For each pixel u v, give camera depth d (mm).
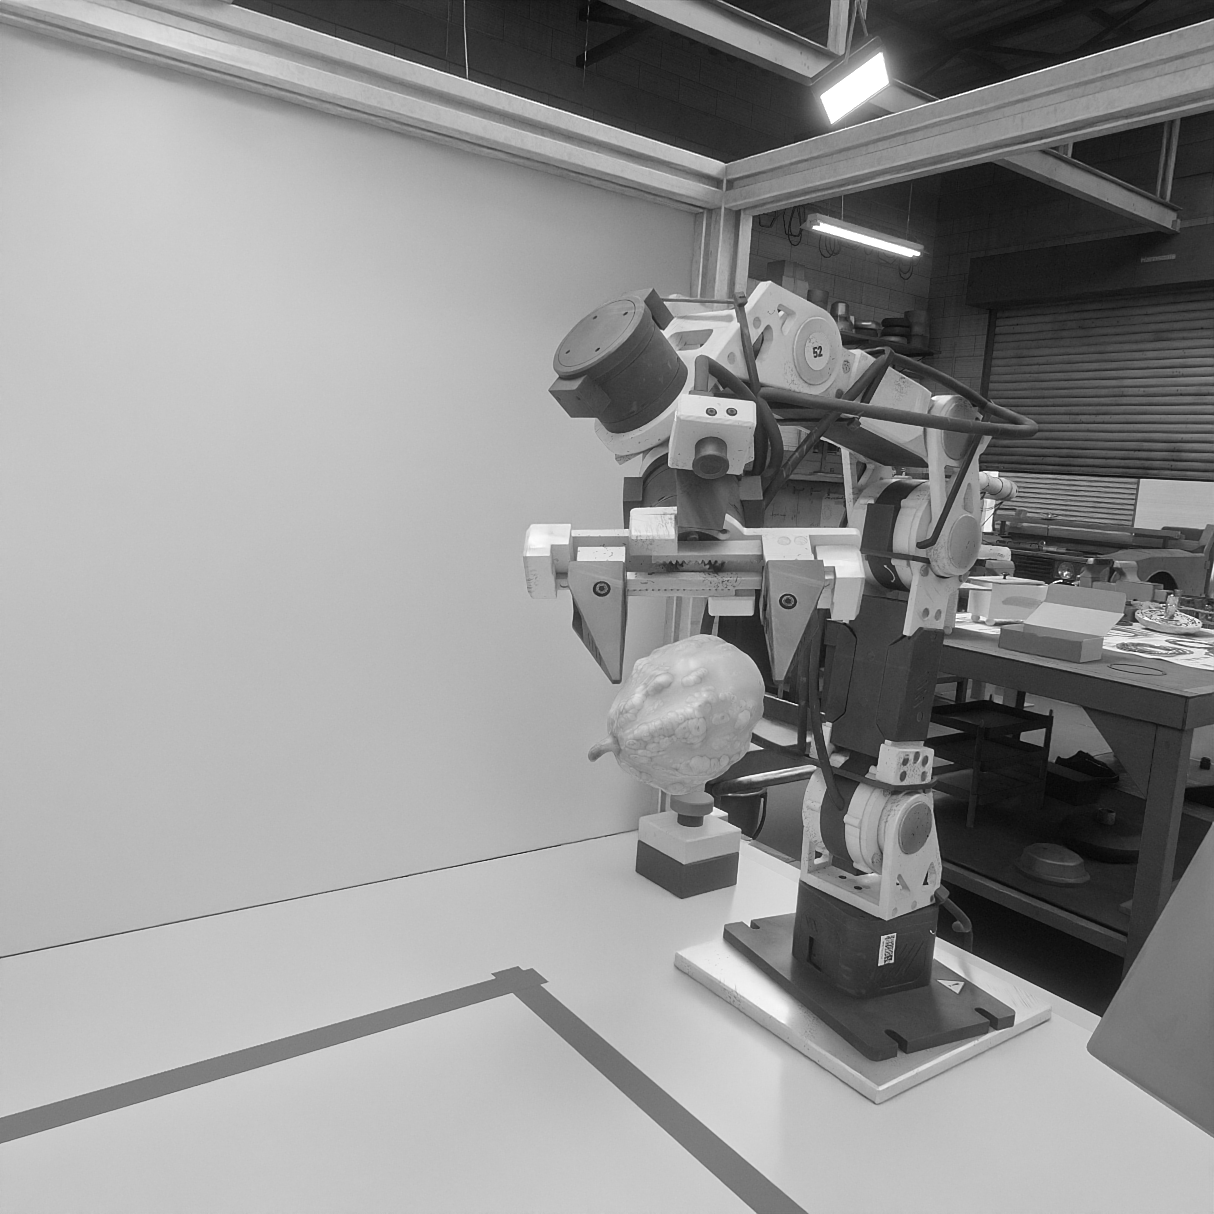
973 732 3199
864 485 709
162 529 725
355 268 781
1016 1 6915
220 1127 544
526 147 809
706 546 484
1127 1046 296
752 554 478
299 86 700
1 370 653
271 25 682
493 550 890
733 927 782
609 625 443
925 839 691
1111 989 2648
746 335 515
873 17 7223
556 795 970
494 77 6987
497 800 930
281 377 759
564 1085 602
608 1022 673
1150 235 7927
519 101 799
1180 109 633
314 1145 535
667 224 951
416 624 855
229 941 747
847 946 687
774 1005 688
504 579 901
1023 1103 616
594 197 899
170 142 692
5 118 635
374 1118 560
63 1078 576
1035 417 9078
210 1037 625
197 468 733
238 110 715
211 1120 549
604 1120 572
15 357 656
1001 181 9391
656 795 1034
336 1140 540
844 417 597
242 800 788
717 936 810
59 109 651
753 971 733
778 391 517
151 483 716
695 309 590
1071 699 2531
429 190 807
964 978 726
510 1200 505
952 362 9833
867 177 815
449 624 874
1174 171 8122
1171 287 7950
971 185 9649
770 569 453
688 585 486
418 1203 499
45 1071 581
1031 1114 605
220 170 713
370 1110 567
